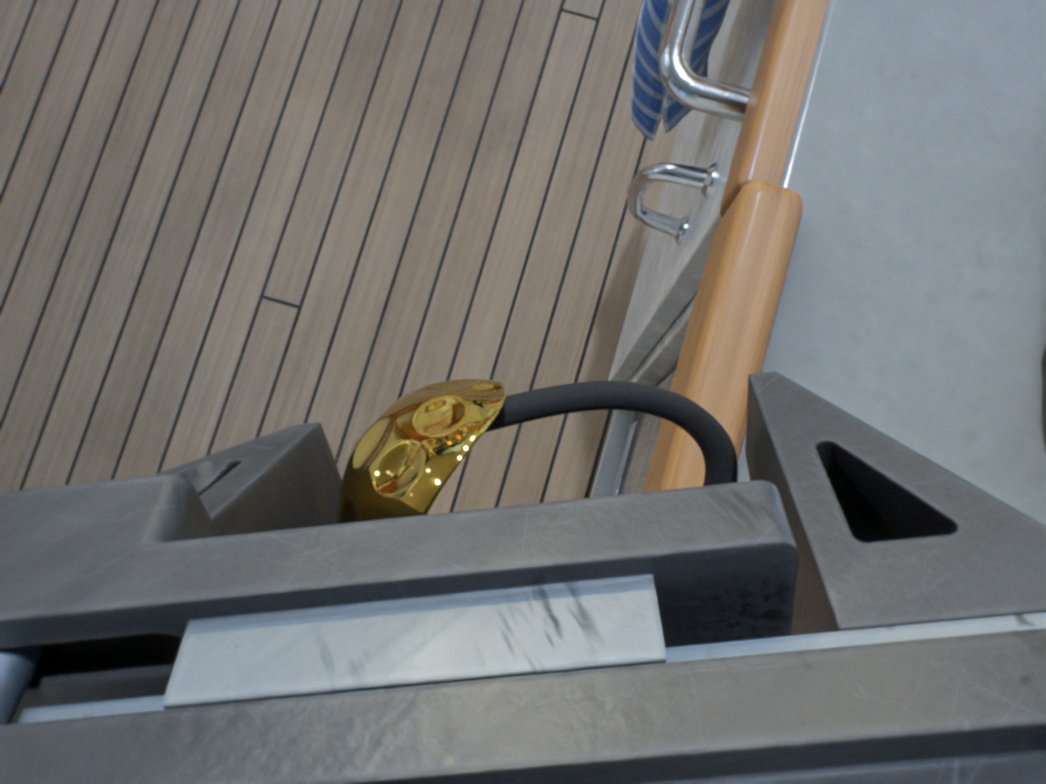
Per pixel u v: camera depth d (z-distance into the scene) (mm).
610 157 1240
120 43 1259
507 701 65
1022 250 275
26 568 81
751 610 78
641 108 645
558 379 1198
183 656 74
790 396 125
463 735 63
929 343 271
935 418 268
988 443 267
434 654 71
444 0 1270
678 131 1141
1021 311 273
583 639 71
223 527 95
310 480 126
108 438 1186
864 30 285
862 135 280
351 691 70
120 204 1228
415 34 1263
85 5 1267
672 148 1242
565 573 74
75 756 66
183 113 1246
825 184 278
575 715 63
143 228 1224
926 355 271
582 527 76
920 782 61
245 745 65
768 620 79
